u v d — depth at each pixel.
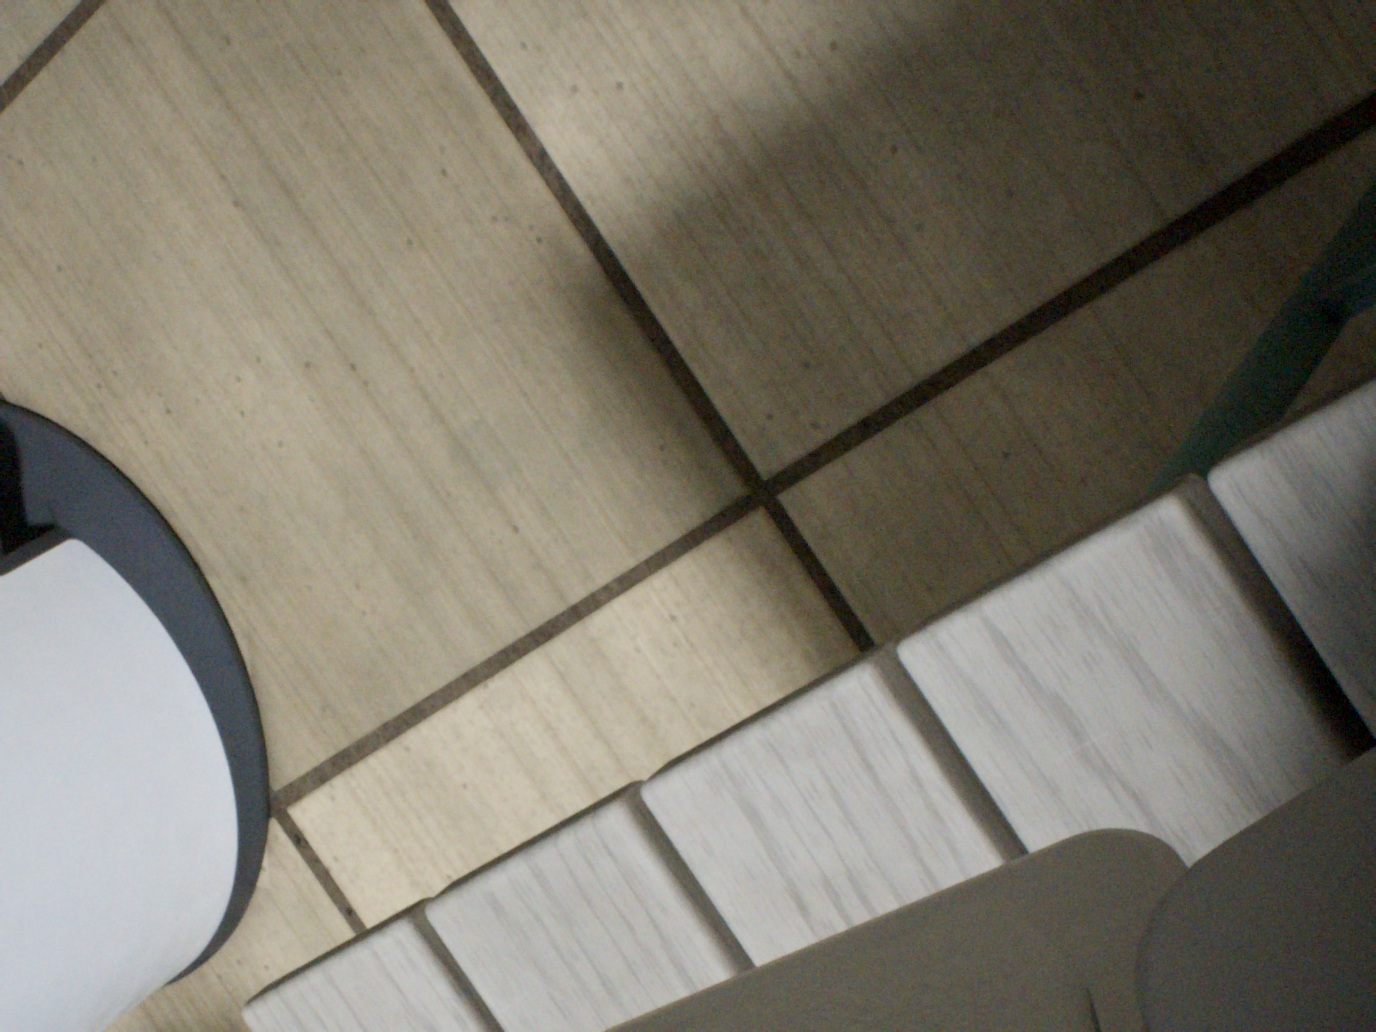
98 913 1.539
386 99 1.382
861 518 1.330
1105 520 0.467
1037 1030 0.089
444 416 1.447
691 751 0.536
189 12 1.428
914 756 0.500
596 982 0.567
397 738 1.565
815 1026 0.092
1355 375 1.166
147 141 1.481
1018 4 1.179
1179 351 1.205
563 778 1.506
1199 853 0.475
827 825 0.517
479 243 1.388
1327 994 0.086
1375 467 0.429
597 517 1.419
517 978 0.579
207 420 1.542
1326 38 1.113
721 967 0.547
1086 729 0.477
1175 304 1.197
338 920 1.653
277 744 1.620
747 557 1.377
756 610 1.387
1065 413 1.248
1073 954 0.095
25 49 1.500
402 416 1.463
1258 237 1.164
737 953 0.549
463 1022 0.594
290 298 1.471
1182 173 1.170
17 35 1.499
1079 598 0.467
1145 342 1.212
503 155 1.357
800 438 1.331
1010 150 1.209
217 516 1.569
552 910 0.565
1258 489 0.441
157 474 1.582
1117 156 1.183
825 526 1.344
